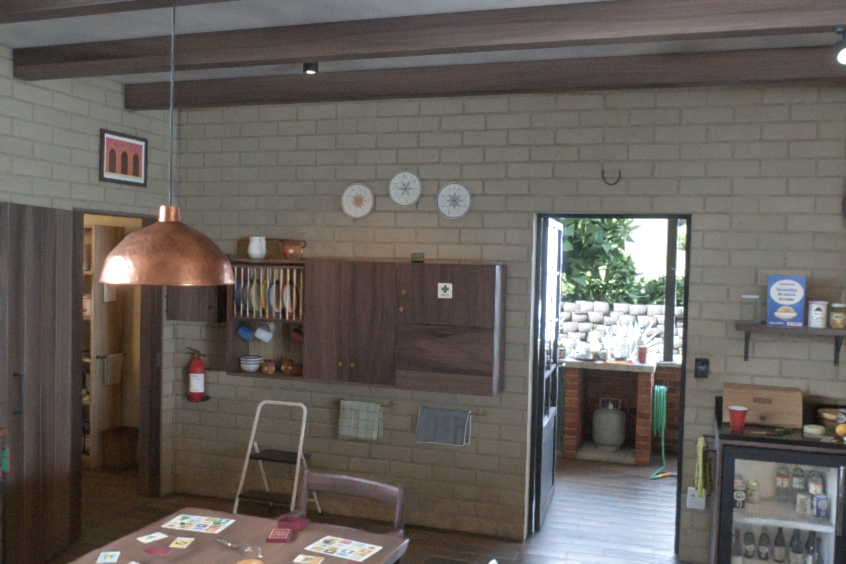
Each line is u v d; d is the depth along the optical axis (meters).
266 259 5.266
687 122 4.671
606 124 4.821
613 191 4.817
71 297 4.686
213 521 3.002
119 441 6.388
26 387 4.196
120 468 6.421
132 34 4.016
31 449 4.261
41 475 4.375
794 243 4.502
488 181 5.062
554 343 5.883
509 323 5.037
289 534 2.847
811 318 4.344
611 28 3.317
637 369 6.954
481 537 5.075
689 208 4.679
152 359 5.685
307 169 5.465
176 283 2.090
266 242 5.578
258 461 5.323
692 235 4.678
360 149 5.340
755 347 4.579
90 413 6.392
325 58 3.789
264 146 5.568
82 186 4.880
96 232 6.365
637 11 3.283
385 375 4.990
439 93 4.527
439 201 5.147
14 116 4.369
